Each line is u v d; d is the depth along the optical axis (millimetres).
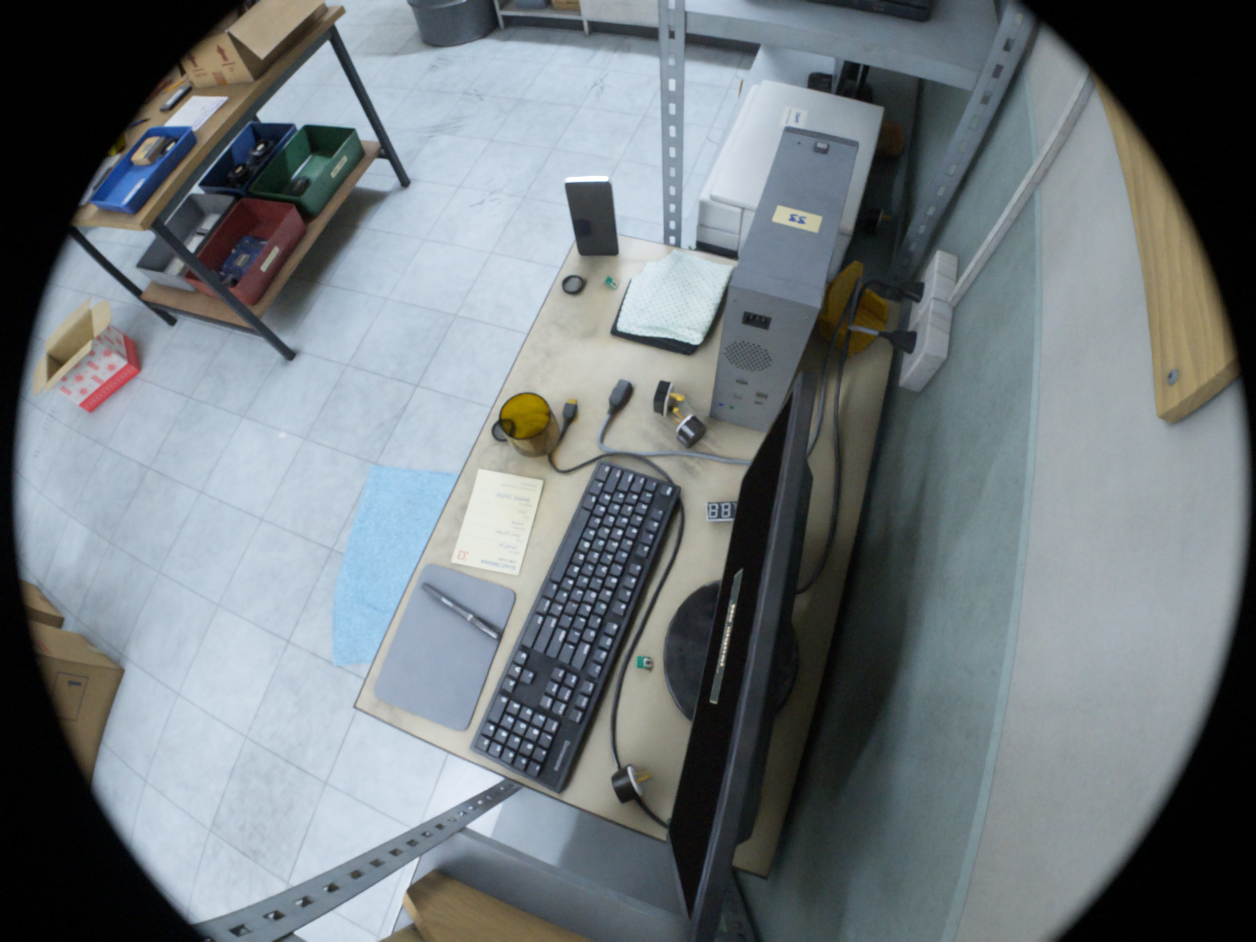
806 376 461
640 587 736
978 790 302
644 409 852
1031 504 349
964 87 584
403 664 736
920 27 593
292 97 2504
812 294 547
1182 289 216
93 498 1745
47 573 1653
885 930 338
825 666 747
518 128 2230
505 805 924
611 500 785
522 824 912
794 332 590
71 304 2142
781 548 411
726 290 922
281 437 1766
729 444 822
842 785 530
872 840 417
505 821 915
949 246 722
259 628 1540
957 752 342
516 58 2434
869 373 849
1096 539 269
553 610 733
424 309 1909
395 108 2364
